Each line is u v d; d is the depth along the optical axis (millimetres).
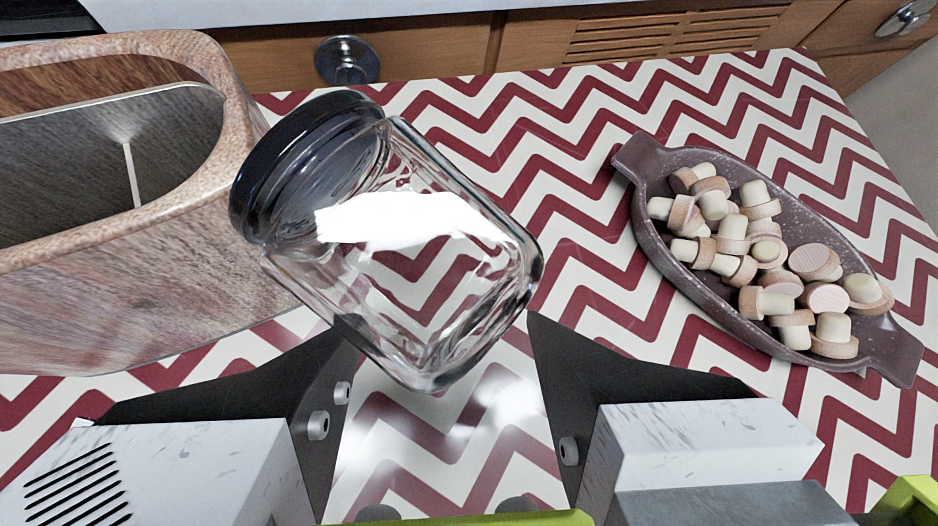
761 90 435
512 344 295
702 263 309
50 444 236
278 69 481
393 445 260
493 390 281
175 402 72
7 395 242
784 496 65
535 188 349
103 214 187
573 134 377
